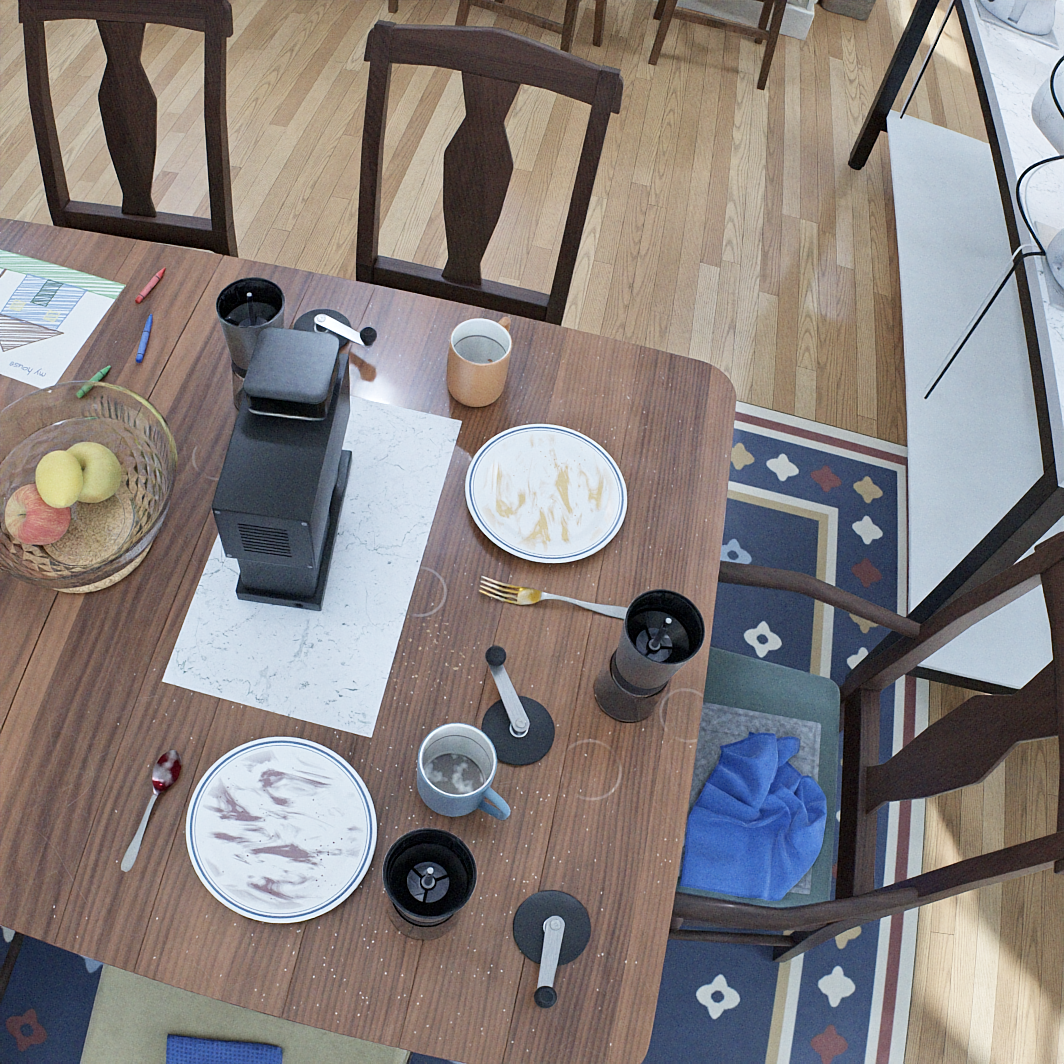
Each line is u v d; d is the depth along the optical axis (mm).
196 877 1014
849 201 2893
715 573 1281
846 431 2416
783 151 2975
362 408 1342
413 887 919
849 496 2317
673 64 3149
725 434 1395
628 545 1286
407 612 1203
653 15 3294
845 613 2156
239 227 2528
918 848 1900
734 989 1727
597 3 2984
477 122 1576
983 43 1881
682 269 2633
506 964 1011
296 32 3018
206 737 1094
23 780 1036
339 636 1175
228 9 1486
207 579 1190
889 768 1390
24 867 988
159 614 1160
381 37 1476
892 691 2073
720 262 2667
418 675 1165
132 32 1527
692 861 1372
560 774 1125
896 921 1819
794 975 1749
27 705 1080
